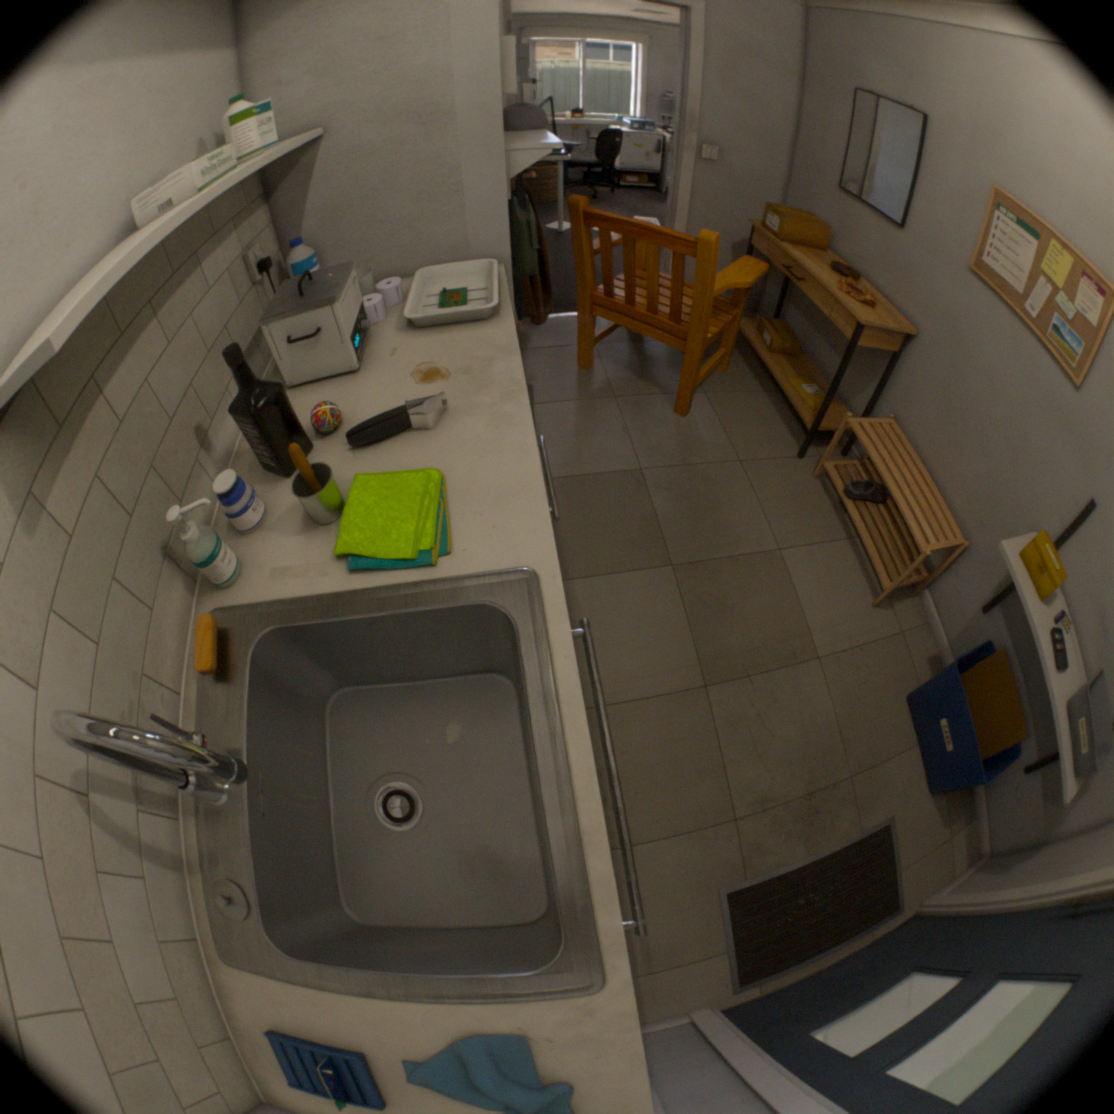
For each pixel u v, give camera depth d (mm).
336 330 819
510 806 738
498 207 1022
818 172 1466
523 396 862
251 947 382
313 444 818
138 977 192
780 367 2049
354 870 665
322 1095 226
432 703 830
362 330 940
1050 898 345
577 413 2112
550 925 549
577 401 2154
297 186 816
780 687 1474
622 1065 321
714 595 1653
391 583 668
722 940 1053
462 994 385
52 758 252
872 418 1604
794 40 850
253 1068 234
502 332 977
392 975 393
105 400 416
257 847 482
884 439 1545
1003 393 972
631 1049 336
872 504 1714
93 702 361
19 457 247
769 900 1103
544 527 714
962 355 1123
